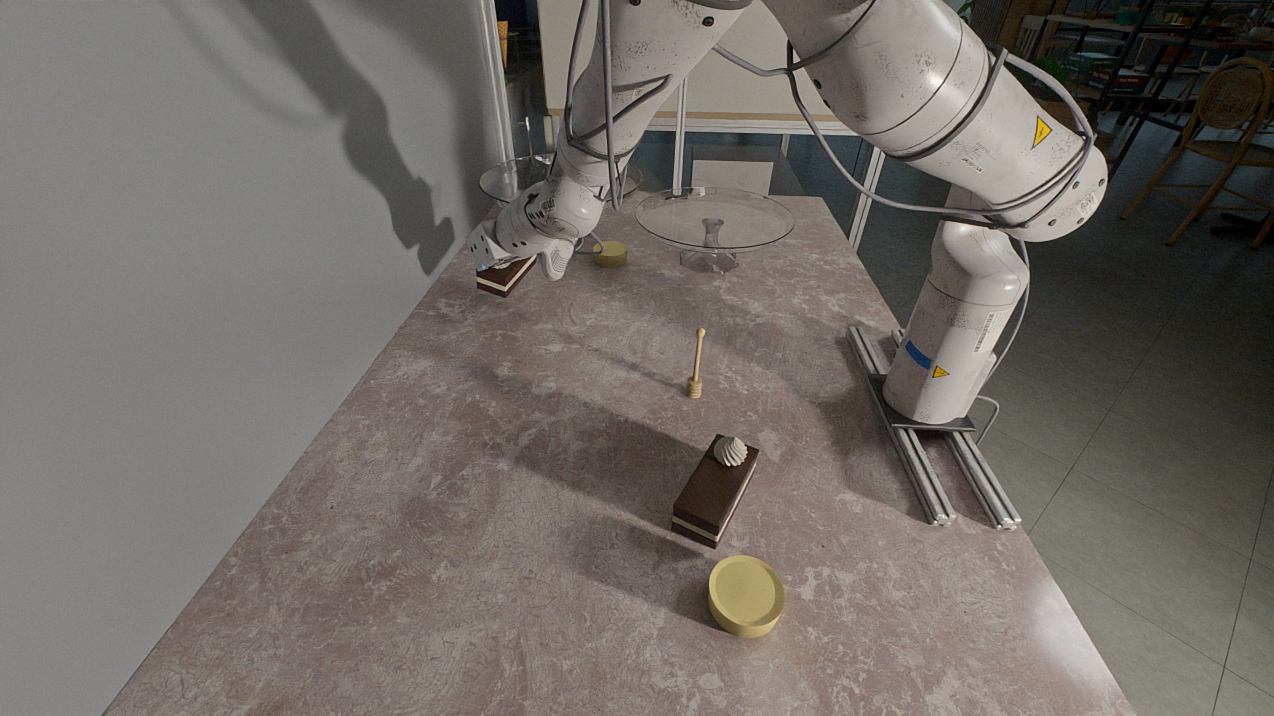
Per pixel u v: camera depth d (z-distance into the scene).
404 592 0.496
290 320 0.602
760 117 1.820
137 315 0.426
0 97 0.333
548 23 1.689
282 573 0.511
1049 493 1.496
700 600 0.492
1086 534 1.389
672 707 0.421
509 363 0.780
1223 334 2.150
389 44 0.782
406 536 0.545
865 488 0.598
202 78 0.474
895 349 0.809
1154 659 1.139
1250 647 1.161
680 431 0.669
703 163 2.457
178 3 0.448
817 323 0.872
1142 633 1.183
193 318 0.477
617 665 0.446
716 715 0.417
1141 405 1.799
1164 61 6.977
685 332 0.849
